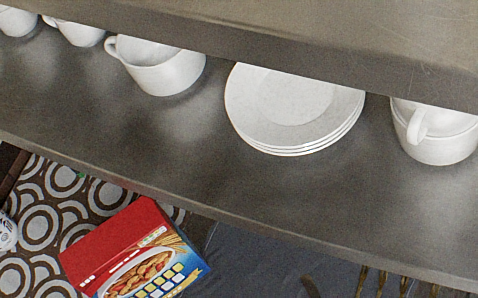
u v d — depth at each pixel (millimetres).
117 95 632
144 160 584
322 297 930
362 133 607
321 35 292
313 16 299
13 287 906
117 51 589
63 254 742
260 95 608
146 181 570
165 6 305
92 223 991
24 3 342
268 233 562
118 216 782
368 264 552
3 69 653
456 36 291
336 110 591
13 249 949
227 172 578
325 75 311
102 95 632
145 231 771
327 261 967
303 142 563
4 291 899
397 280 949
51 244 962
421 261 527
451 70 281
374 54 286
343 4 304
